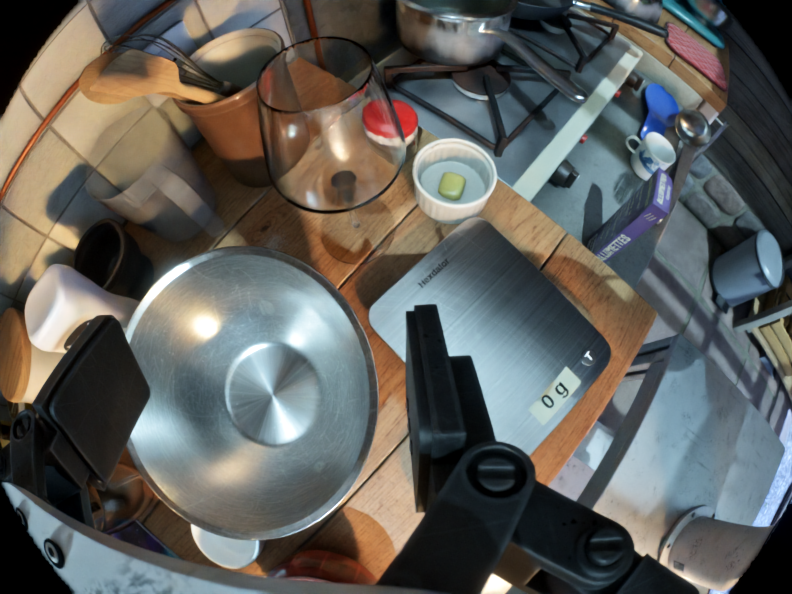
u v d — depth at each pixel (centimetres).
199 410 35.2
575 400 35.5
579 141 52.5
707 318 128.7
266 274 33.0
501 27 42.1
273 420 37.2
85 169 32.5
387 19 56.7
